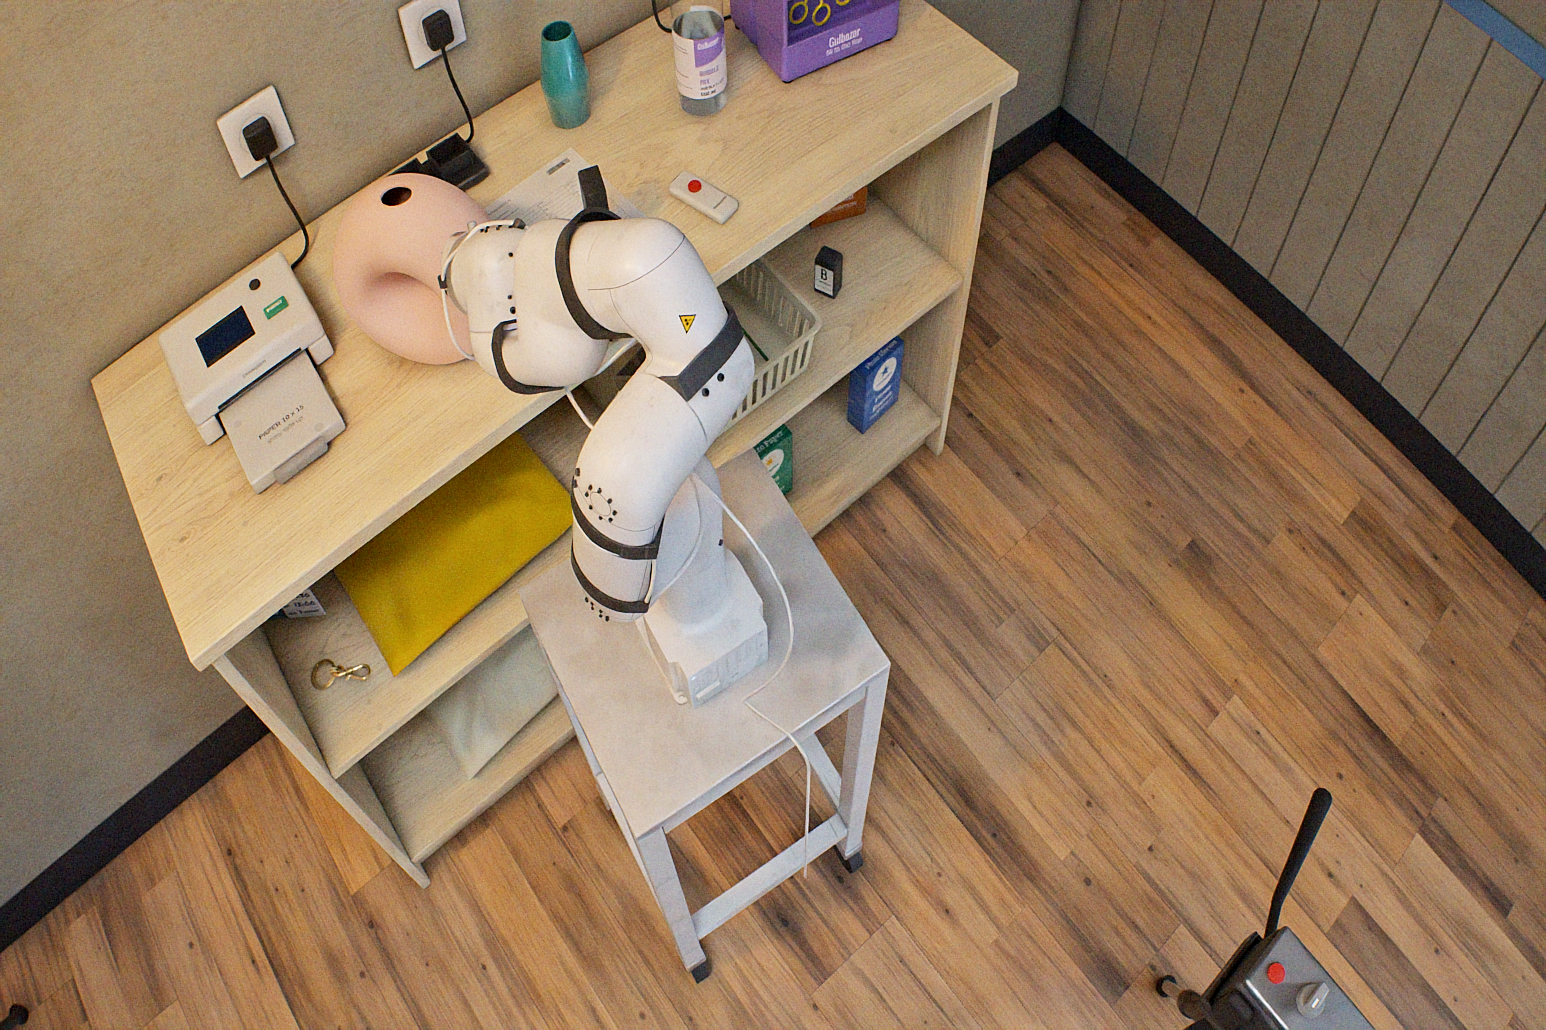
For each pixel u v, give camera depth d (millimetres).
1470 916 1696
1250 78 2082
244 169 1225
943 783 1865
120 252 1171
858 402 2039
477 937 1733
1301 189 2112
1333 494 2151
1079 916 1742
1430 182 1830
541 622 1243
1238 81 2114
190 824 1817
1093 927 1731
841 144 1402
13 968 1659
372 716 1428
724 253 1304
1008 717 1924
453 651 1477
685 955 1575
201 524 1121
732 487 1332
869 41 1487
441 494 1482
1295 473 2178
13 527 1260
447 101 1402
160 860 1780
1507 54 1564
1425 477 2171
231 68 1143
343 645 1481
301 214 1341
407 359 1231
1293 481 2168
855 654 1220
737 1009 1678
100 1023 1624
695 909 1761
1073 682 1955
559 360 873
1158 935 1719
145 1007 1644
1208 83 2183
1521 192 1667
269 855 1794
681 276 783
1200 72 2187
